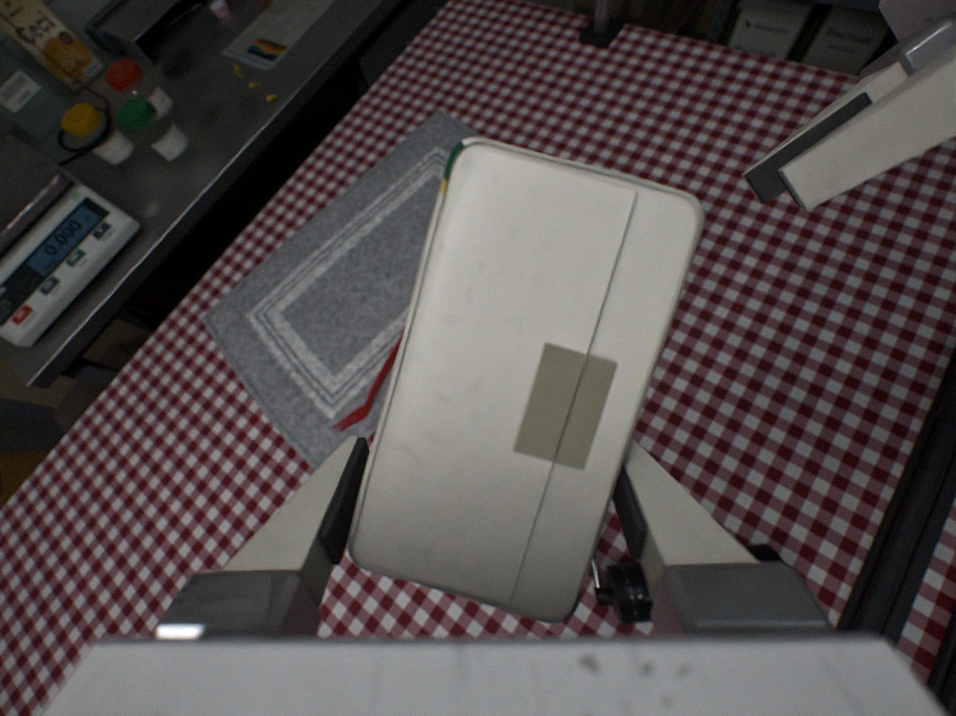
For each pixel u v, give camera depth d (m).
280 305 0.641
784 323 0.492
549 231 0.079
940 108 0.071
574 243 0.079
